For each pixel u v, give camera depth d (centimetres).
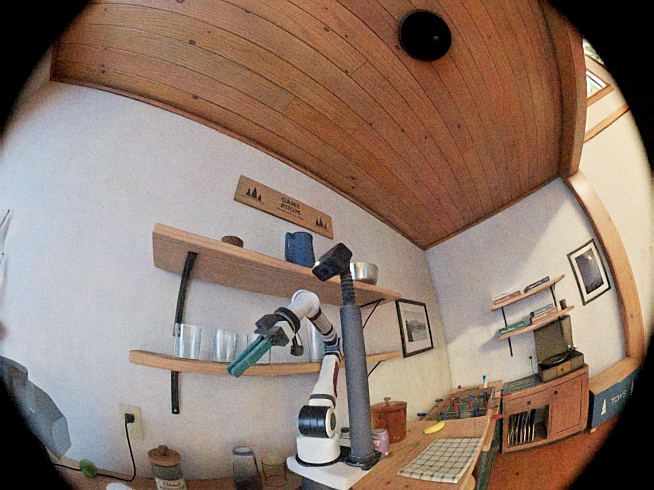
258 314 74.0
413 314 156.7
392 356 86.1
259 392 60.1
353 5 43.6
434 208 178.6
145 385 37.0
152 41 38.6
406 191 158.4
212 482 30.0
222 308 65.6
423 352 147.5
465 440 41.7
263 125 102.1
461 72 66.0
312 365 57.6
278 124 102.8
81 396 19.6
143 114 63.9
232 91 79.8
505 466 52.9
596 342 50.5
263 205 95.6
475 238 196.2
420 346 145.4
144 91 61.6
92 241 39.1
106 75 39.4
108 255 42.7
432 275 231.5
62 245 29.6
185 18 35.6
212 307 63.2
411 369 126.2
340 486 22.6
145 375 38.5
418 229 210.7
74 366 22.2
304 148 119.9
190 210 70.6
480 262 185.8
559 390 56.2
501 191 151.0
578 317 77.9
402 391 109.9
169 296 54.2
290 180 121.1
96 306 35.1
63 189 31.1
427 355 150.7
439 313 207.4
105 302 37.8
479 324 168.7
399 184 151.3
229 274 60.4
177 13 31.2
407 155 125.6
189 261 48.5
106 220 44.6
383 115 99.5
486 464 41.5
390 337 123.9
